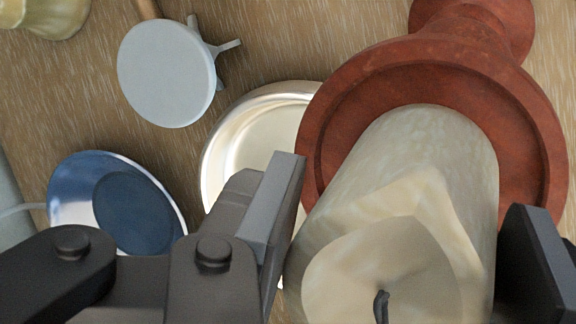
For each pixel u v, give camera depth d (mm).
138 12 402
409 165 104
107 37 437
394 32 363
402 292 103
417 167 101
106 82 454
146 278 81
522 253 103
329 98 149
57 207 489
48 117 489
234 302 72
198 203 468
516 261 105
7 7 387
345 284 105
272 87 358
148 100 369
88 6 430
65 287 69
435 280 98
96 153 442
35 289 67
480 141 135
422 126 129
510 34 326
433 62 136
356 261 102
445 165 110
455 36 139
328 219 101
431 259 98
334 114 156
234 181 111
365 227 100
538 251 97
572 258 104
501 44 217
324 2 371
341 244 101
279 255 97
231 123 373
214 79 354
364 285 105
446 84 142
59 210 491
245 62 406
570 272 92
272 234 89
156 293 78
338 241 101
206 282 74
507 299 105
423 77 144
